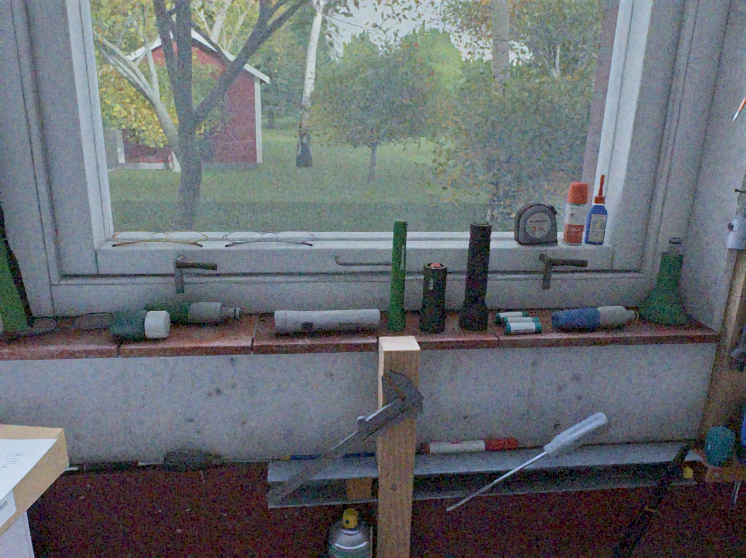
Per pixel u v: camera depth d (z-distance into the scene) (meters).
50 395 0.719
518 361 0.784
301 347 0.717
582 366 0.798
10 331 0.680
